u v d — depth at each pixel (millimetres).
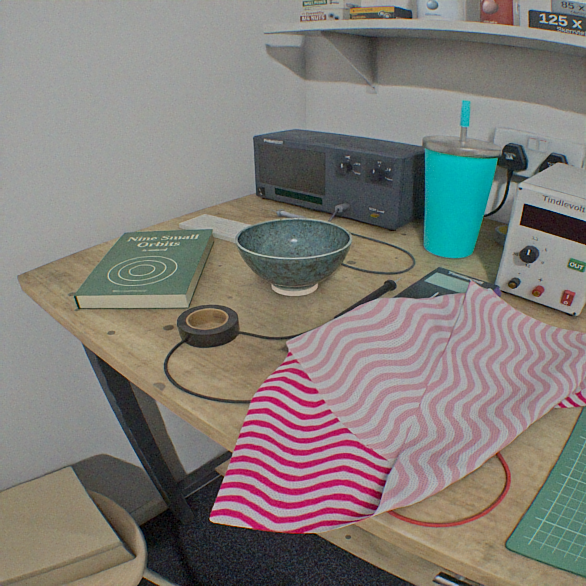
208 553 992
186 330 433
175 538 1031
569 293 448
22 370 671
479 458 292
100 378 717
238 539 1038
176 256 570
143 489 1034
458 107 687
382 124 802
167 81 638
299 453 319
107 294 488
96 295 487
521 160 614
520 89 596
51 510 569
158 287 500
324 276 489
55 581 503
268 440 331
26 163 541
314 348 388
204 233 635
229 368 410
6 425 677
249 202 817
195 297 521
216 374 402
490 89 630
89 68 532
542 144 594
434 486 273
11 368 653
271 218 741
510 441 303
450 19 510
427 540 245
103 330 463
